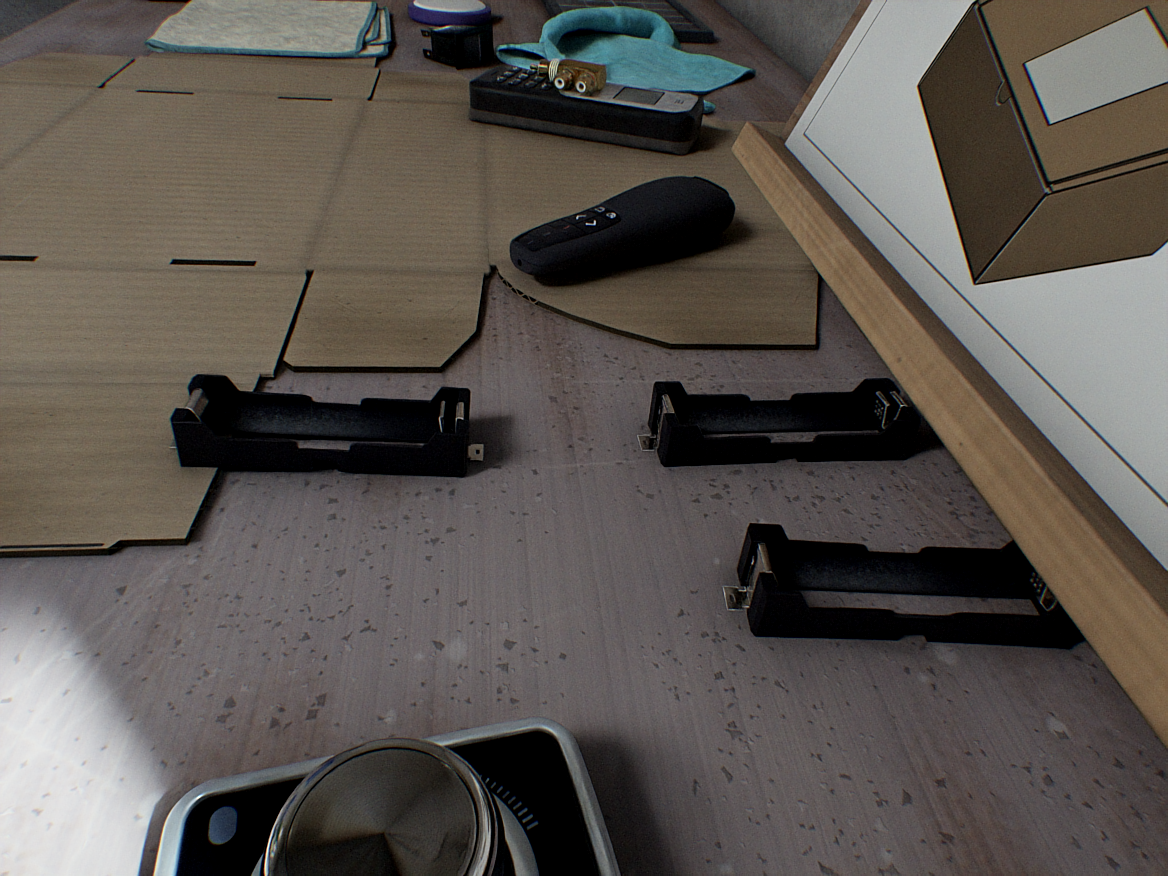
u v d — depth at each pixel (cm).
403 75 58.8
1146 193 16.0
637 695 19.2
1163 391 14.5
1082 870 16.7
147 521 22.3
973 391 16.7
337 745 17.8
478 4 75.1
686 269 36.9
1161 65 16.6
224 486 24.0
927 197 22.0
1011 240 18.8
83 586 20.7
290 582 21.3
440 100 54.7
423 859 12.0
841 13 61.8
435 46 62.7
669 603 21.6
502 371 29.8
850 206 25.1
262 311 31.4
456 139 48.7
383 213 39.5
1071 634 20.9
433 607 20.9
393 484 24.5
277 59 59.9
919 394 18.0
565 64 49.5
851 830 17.0
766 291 35.6
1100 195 17.0
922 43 24.3
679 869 16.2
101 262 33.7
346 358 29.2
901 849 16.8
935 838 17.0
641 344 32.0
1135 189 16.3
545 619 20.9
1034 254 18.1
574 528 23.6
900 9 25.9
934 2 24.4
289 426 25.7
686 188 37.0
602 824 14.9
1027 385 17.2
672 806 17.2
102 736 17.6
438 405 26.1
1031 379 17.1
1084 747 19.0
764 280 36.5
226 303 31.7
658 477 25.6
